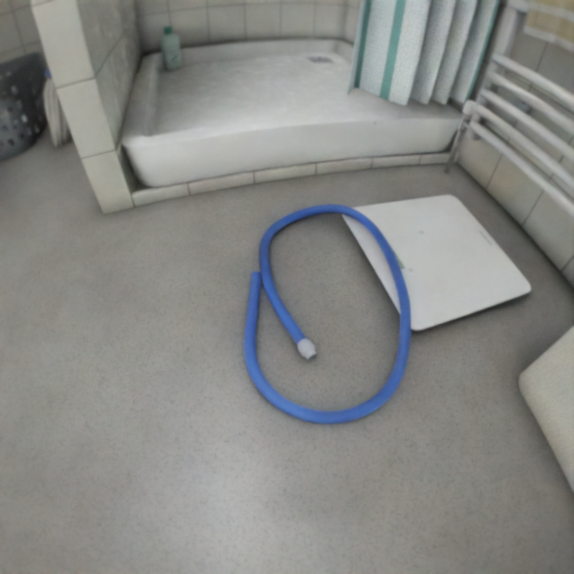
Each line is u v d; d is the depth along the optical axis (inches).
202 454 15.76
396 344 20.32
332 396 18.13
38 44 35.64
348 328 20.93
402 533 13.54
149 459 15.32
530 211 26.94
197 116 32.06
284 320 20.31
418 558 12.71
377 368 19.27
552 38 15.87
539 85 18.78
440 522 13.79
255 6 43.14
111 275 22.76
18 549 11.11
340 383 18.63
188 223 26.41
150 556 12.28
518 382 18.67
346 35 49.44
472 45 25.23
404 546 13.13
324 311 21.66
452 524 13.68
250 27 45.69
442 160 34.26
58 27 14.78
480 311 22.10
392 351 20.00
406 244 24.55
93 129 21.00
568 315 22.11
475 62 26.13
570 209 19.52
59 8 13.92
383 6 22.56
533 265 25.34
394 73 25.47
